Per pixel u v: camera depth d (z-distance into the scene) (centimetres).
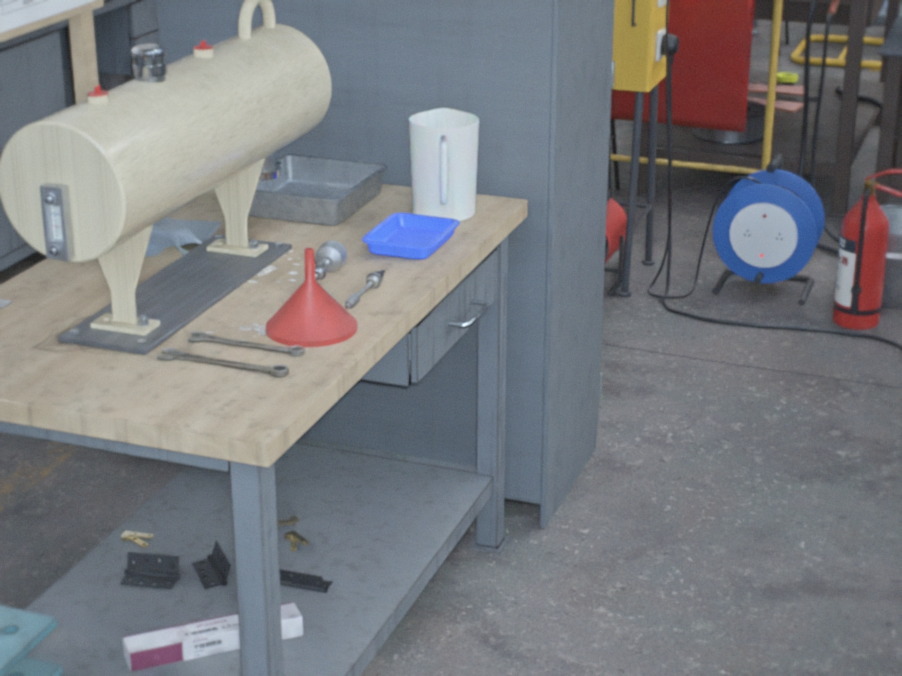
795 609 334.6
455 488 345.1
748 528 365.9
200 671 282.7
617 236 501.4
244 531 239.7
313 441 366.6
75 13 291.0
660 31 482.1
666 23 476.8
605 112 367.4
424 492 343.5
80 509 374.3
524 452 360.5
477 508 342.2
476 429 362.6
